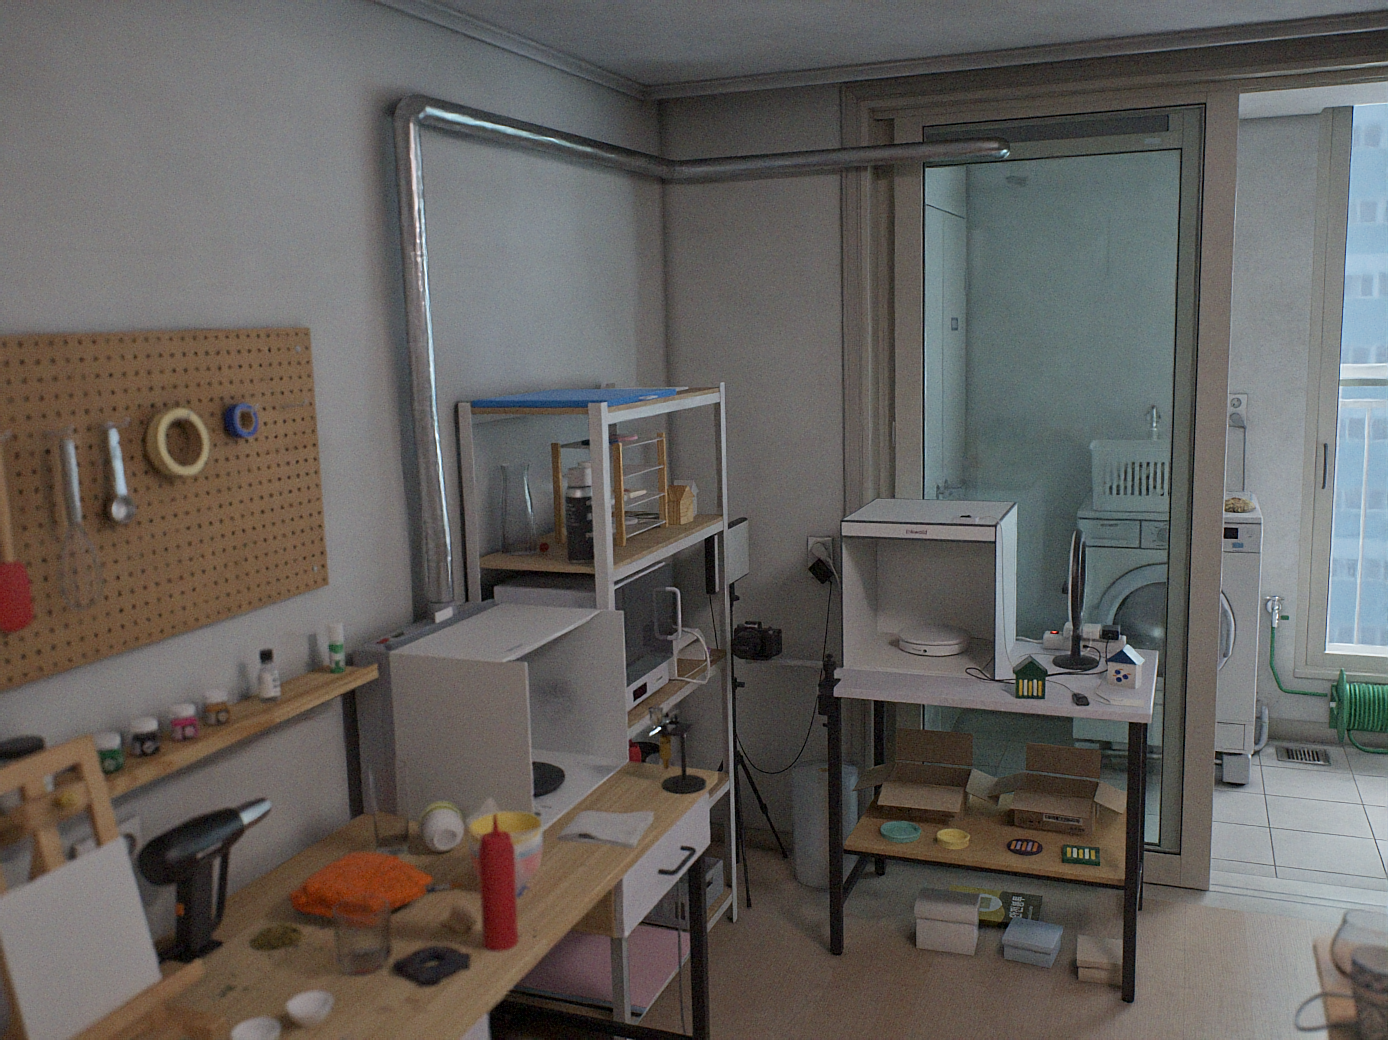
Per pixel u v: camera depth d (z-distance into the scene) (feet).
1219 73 10.519
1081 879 10.139
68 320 5.935
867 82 11.538
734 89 11.569
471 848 6.875
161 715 6.554
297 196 7.417
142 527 6.318
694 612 13.048
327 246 7.688
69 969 5.140
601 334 11.284
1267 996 10.080
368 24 7.997
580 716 8.903
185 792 6.729
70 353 5.881
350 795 8.071
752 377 12.422
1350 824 13.335
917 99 11.438
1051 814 10.977
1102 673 10.630
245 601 7.028
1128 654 10.163
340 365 7.841
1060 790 11.434
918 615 12.021
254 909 6.743
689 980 10.572
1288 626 15.776
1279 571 15.715
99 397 6.045
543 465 10.347
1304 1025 9.662
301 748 7.607
